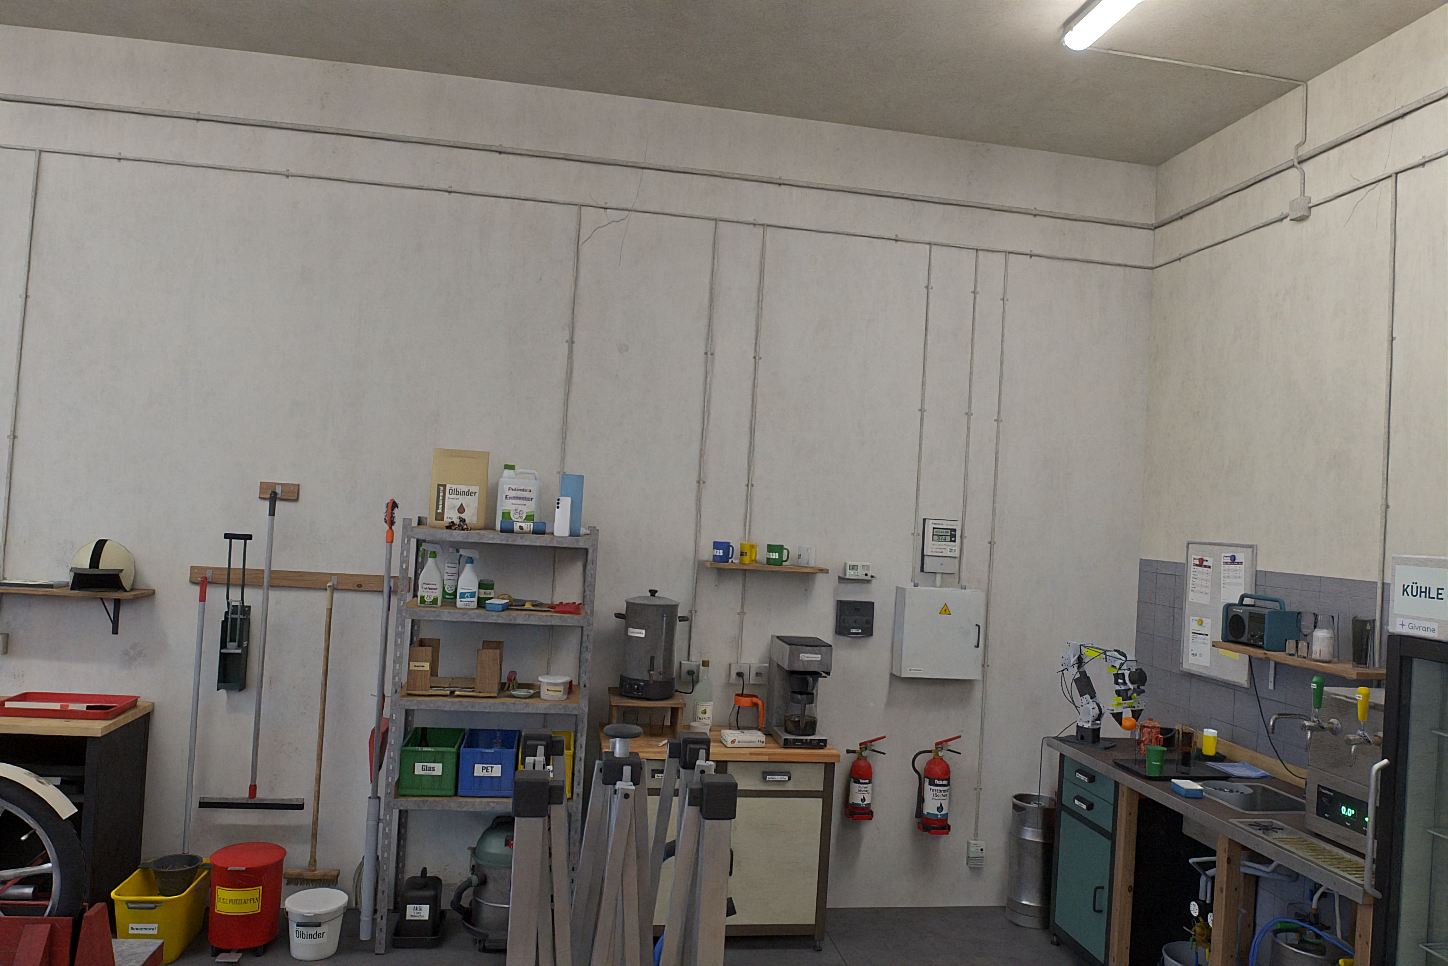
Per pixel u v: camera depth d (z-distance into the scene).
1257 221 4.192
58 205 4.123
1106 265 4.914
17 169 4.098
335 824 4.260
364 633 4.296
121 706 3.865
